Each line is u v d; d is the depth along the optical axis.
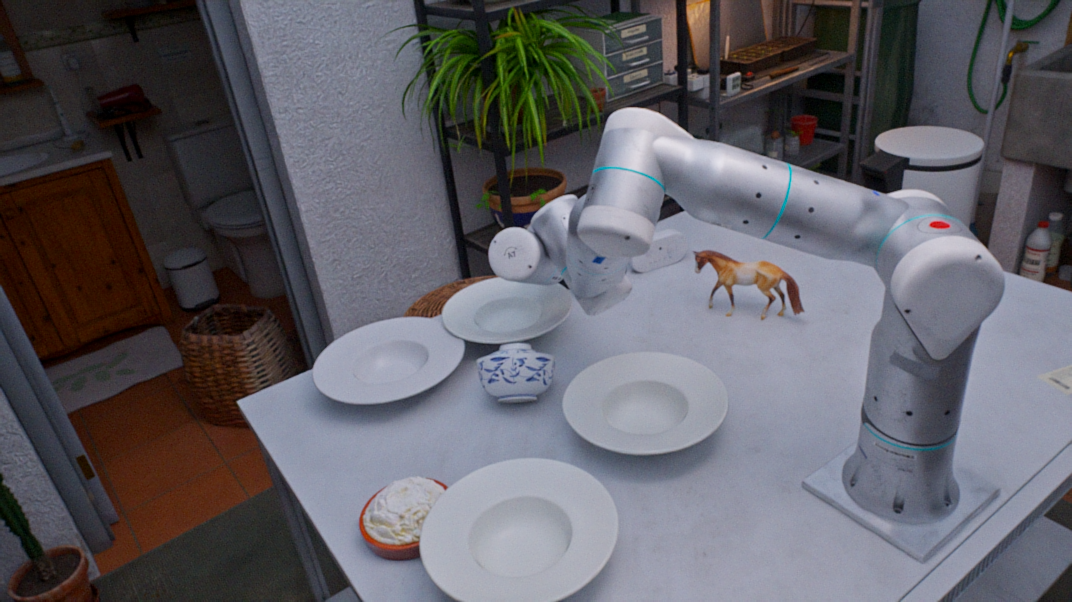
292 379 1.590
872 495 1.103
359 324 2.526
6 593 2.096
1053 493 1.139
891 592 1.001
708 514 1.149
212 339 2.629
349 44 2.205
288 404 1.512
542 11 2.230
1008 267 3.118
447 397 1.478
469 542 1.084
